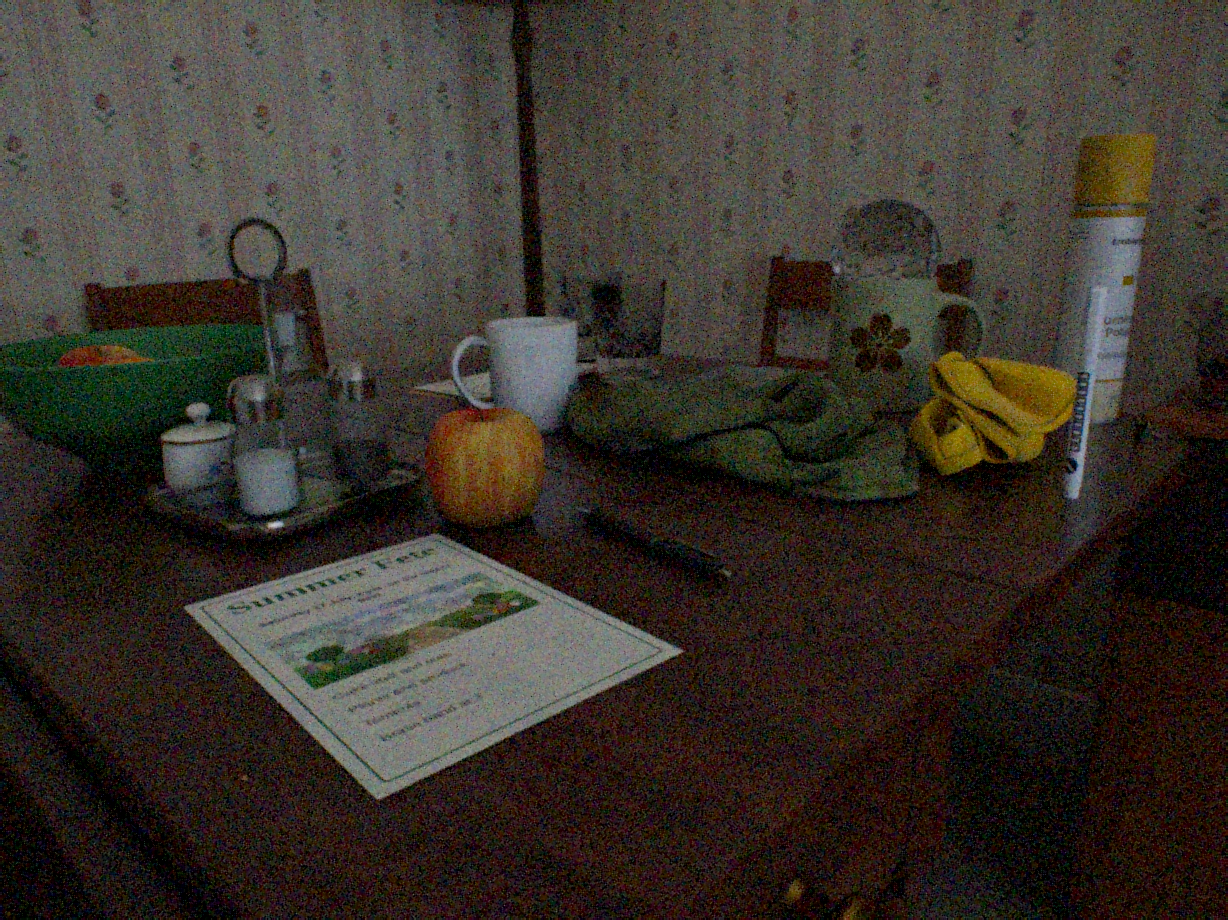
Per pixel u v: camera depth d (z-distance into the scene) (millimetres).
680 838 273
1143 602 923
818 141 1548
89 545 538
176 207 1492
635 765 310
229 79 1517
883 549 497
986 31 1322
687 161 1749
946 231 1429
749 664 376
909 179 1452
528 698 353
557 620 420
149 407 638
